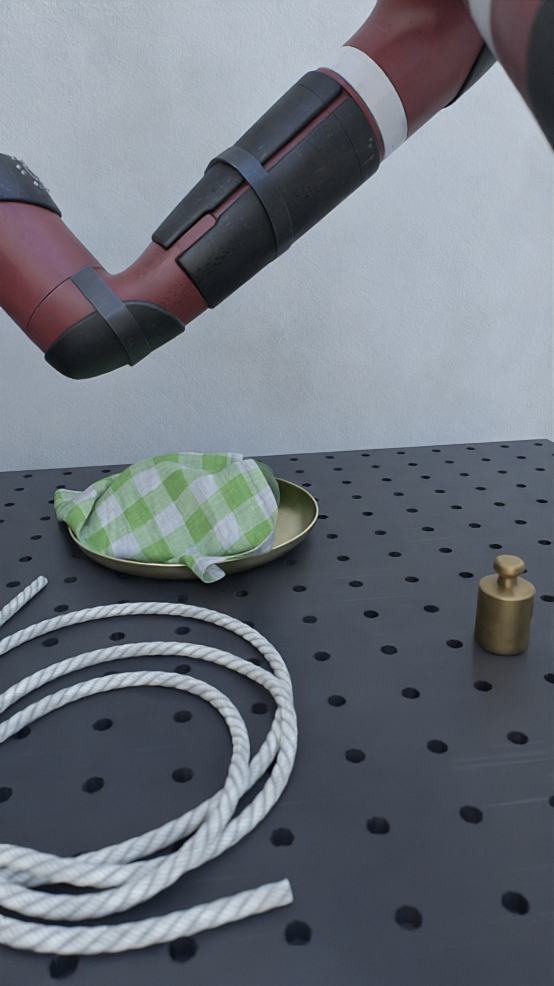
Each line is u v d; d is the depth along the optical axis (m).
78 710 0.447
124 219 0.905
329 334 1.001
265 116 0.536
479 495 0.791
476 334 1.037
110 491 0.672
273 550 0.611
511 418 1.095
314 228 0.947
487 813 0.360
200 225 0.526
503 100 0.930
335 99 0.524
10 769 0.398
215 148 0.894
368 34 0.528
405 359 1.033
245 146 0.529
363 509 0.759
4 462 0.989
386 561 0.638
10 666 0.495
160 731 0.426
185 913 0.301
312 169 0.526
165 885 0.315
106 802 0.373
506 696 0.450
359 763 0.396
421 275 0.993
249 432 1.033
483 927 0.301
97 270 0.546
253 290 0.963
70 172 0.876
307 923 0.305
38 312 0.531
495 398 1.078
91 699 0.457
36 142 0.859
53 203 0.559
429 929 0.301
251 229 0.530
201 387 0.998
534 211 0.988
